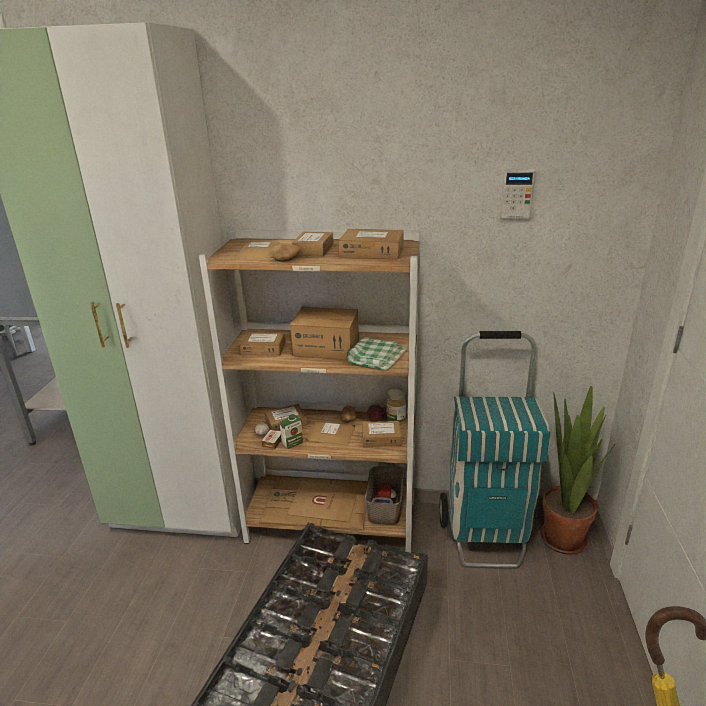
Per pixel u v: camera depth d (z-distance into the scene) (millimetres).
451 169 1964
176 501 2349
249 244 1987
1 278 2657
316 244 1896
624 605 2106
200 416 2134
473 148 1924
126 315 1976
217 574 2288
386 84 1870
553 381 2280
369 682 1724
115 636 2047
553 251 2046
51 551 2423
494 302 2162
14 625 2100
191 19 1856
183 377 2064
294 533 2479
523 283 2114
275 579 2064
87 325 2015
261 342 2092
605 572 2244
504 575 2244
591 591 2166
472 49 1793
